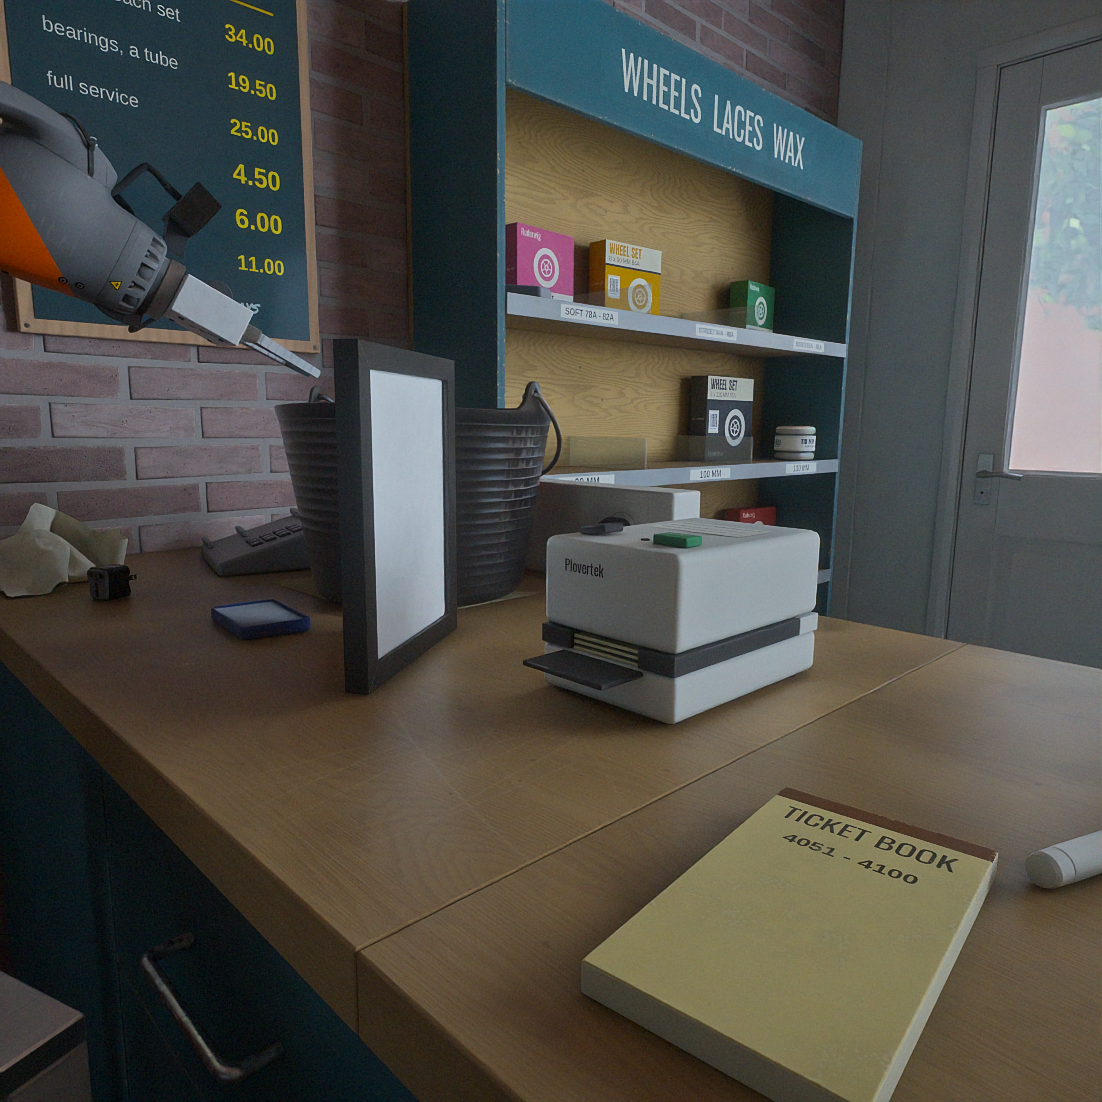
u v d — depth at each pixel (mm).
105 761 576
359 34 1433
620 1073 265
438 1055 286
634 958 301
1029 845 411
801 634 672
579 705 608
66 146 763
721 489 2364
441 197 1457
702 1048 269
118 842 694
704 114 1698
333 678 667
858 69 2521
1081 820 438
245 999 510
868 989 285
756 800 458
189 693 628
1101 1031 286
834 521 2339
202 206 857
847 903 336
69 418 1195
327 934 341
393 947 327
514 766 500
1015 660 735
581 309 1515
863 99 2520
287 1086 475
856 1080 246
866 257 2566
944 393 2441
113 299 834
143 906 659
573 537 615
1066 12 2121
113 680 657
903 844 384
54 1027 400
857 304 2603
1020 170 2236
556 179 1770
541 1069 266
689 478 1818
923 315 2460
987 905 360
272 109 1324
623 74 1519
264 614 834
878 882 352
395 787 470
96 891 773
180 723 566
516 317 1539
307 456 877
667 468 1759
